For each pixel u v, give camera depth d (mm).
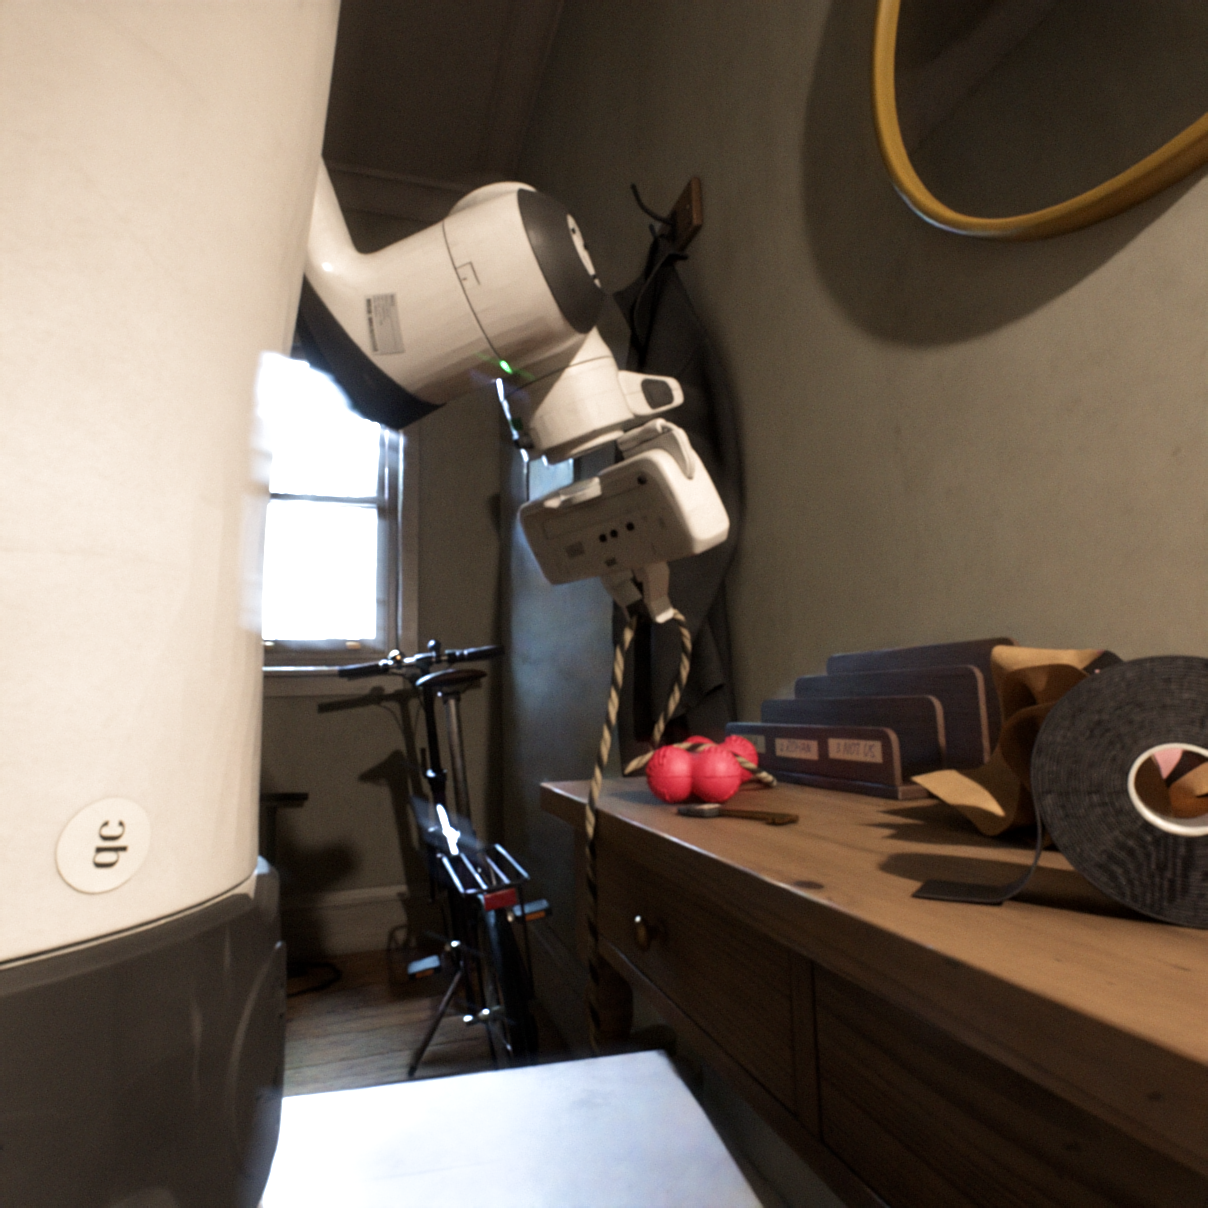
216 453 126
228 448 129
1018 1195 225
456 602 2999
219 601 128
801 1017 338
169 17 99
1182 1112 153
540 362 508
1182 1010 172
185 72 104
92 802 104
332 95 2615
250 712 140
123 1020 102
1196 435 501
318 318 426
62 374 102
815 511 932
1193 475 503
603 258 1783
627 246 1619
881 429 813
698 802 548
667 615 568
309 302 425
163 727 115
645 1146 288
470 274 415
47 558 101
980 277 681
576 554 592
